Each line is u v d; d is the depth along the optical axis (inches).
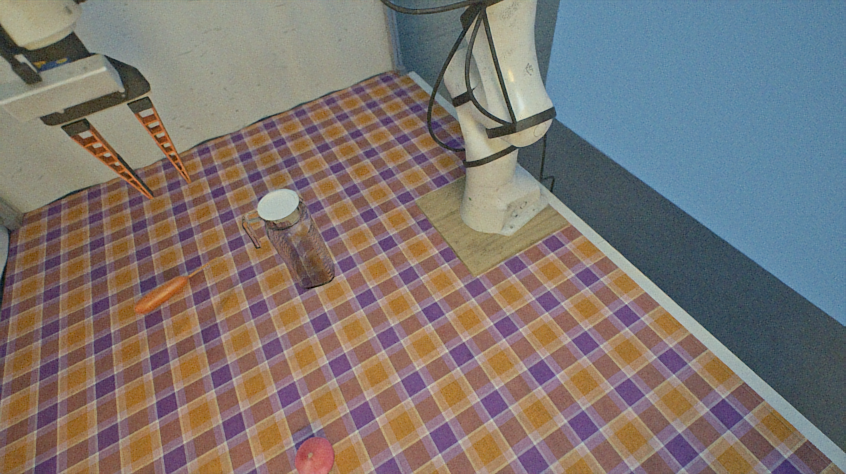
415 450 28.06
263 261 39.43
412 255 38.23
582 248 36.97
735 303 63.40
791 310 61.90
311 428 29.57
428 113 27.94
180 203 45.57
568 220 39.22
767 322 61.11
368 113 52.78
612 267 35.47
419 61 71.65
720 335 60.57
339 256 38.95
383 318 34.48
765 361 57.73
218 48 46.09
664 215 75.05
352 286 36.73
